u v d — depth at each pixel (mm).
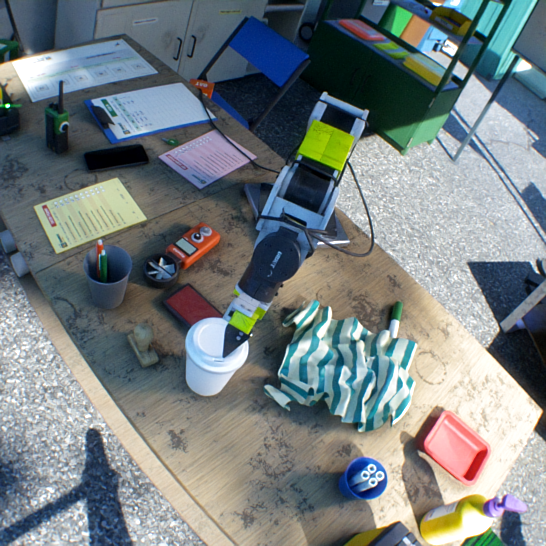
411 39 4178
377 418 800
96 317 779
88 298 796
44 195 911
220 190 1067
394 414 813
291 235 552
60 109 903
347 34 2737
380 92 2762
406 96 2644
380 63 2656
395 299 1008
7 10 1688
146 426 687
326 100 689
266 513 651
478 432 846
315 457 734
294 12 2778
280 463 711
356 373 803
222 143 1177
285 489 684
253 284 636
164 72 1347
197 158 1112
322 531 652
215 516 626
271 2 2636
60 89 864
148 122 1150
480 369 952
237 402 760
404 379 835
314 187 599
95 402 1219
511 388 943
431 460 782
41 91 1133
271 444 729
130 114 1153
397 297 1014
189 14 2138
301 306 886
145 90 1244
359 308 963
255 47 1713
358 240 1093
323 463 730
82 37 1932
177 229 957
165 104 1222
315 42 2917
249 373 801
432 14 2343
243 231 1006
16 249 1441
